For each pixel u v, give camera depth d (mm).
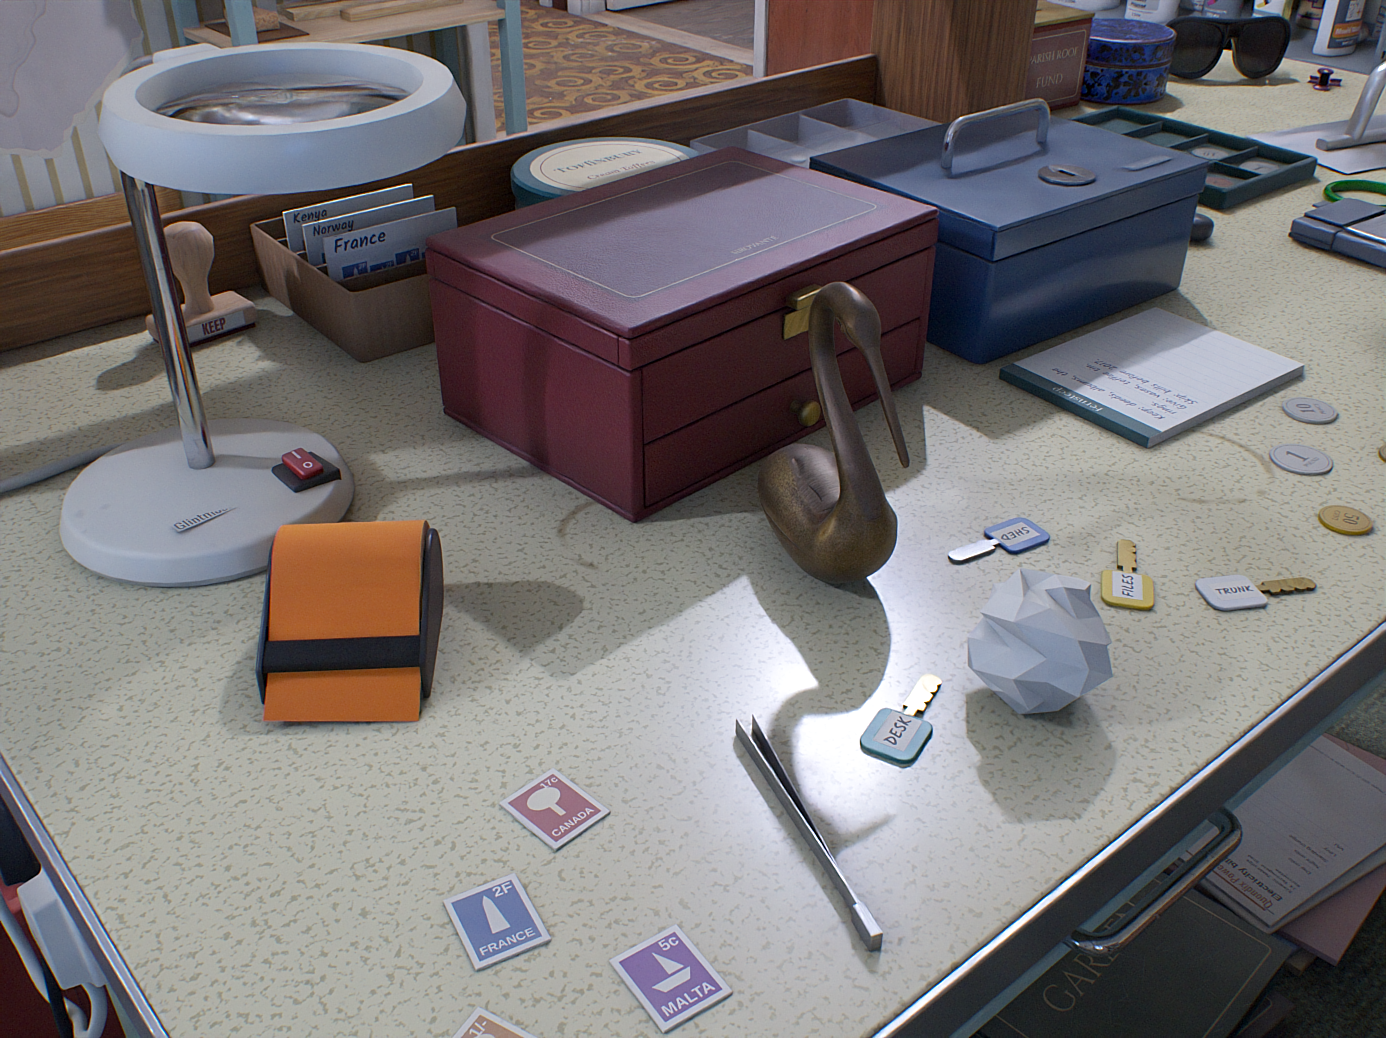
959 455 706
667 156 963
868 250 695
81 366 795
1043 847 472
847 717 530
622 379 609
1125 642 571
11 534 641
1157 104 1274
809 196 741
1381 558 625
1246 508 662
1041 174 815
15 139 2831
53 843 475
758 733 516
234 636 574
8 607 591
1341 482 684
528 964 429
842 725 526
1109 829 479
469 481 683
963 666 557
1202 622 583
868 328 530
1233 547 633
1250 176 1066
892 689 545
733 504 665
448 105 450
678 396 634
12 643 570
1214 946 1280
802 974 426
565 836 475
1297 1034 1275
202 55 487
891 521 569
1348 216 960
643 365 611
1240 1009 1220
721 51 4506
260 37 2799
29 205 2904
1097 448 713
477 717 530
